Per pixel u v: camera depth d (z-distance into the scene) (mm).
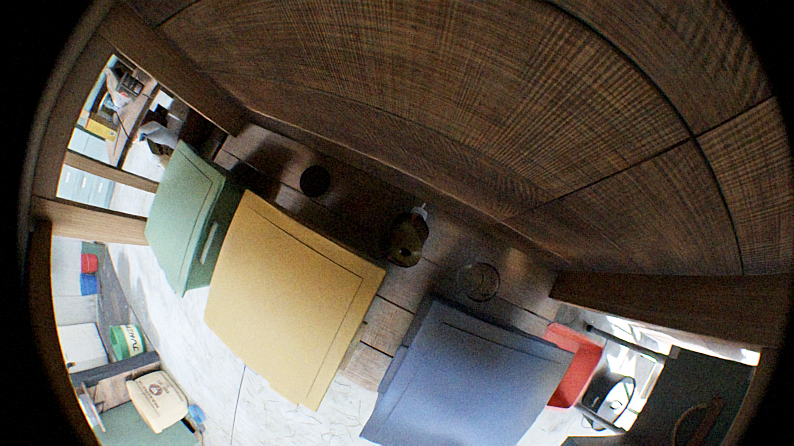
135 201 816
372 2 119
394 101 263
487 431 286
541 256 574
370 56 192
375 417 296
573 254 423
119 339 455
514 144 229
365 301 319
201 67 314
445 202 585
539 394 292
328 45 190
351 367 528
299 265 323
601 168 170
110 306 708
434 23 126
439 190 519
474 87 179
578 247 374
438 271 555
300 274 321
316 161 591
